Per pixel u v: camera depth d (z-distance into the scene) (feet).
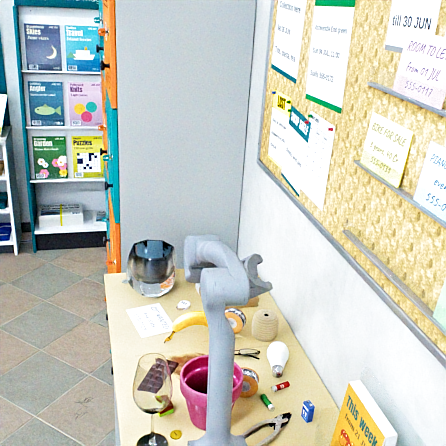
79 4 11.174
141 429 4.007
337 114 4.006
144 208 6.485
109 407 8.099
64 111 11.672
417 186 3.042
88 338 9.554
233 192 6.702
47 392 8.292
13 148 12.204
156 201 6.487
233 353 3.068
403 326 3.406
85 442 7.477
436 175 2.887
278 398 4.401
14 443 7.379
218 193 6.655
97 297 10.750
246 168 6.516
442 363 2.917
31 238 12.827
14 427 7.630
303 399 4.411
